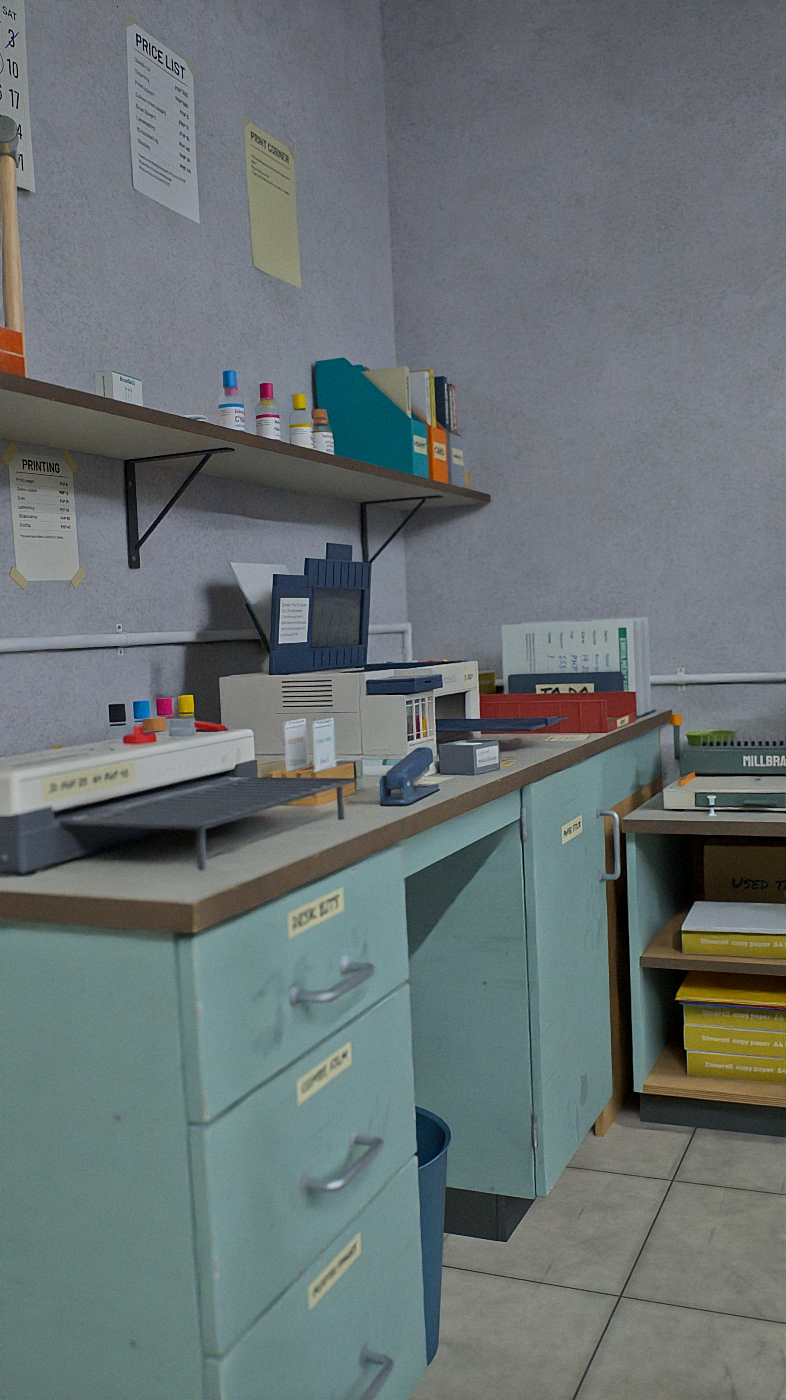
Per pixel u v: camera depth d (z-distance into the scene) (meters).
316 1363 1.197
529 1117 1.918
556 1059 1.981
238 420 2.015
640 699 2.668
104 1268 1.076
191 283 2.235
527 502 2.988
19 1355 1.125
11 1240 1.118
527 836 1.890
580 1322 1.709
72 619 1.906
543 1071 1.914
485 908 1.924
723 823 2.219
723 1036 2.337
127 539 2.042
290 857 1.178
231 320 2.364
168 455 1.996
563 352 2.926
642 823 2.279
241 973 1.084
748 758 2.461
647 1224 1.984
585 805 2.176
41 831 1.149
